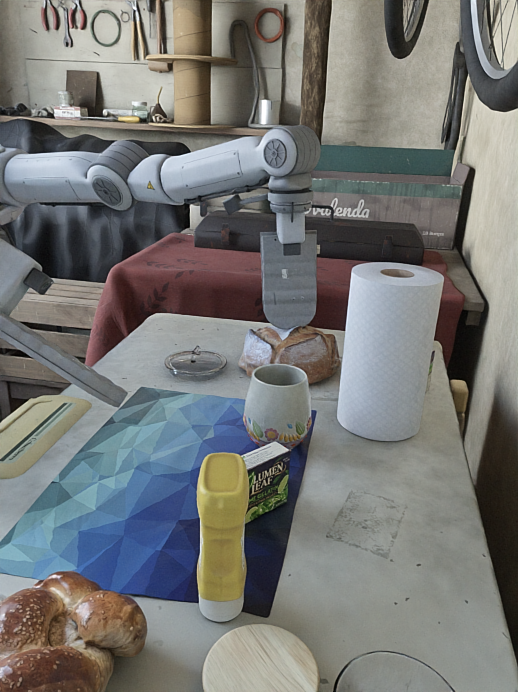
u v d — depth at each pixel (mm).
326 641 522
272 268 988
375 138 2590
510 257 1202
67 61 2719
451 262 1700
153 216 2052
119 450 790
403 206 1823
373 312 777
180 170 969
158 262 1559
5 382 2023
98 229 2089
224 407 911
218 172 922
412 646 522
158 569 589
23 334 626
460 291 1424
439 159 1982
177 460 770
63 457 773
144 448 797
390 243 1621
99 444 803
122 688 474
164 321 1270
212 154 928
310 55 2317
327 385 1001
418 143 2564
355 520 675
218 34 2550
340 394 872
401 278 784
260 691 451
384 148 1998
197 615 542
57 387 1976
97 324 1514
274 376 831
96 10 2616
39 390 2019
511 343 1116
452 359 1799
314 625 537
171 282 1461
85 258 2156
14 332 624
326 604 560
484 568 614
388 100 2527
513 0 1510
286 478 682
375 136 2587
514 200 1226
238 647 485
